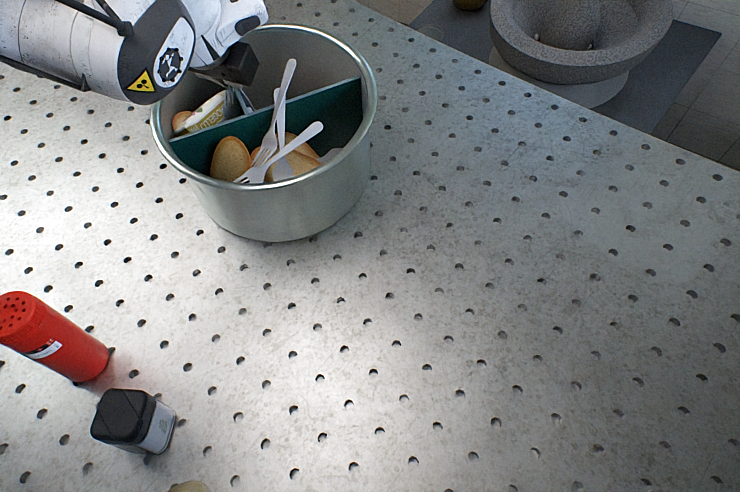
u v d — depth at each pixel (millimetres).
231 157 757
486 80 966
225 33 618
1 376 738
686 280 741
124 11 492
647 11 1299
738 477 620
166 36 511
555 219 804
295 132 816
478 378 688
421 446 651
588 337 708
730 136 1662
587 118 902
